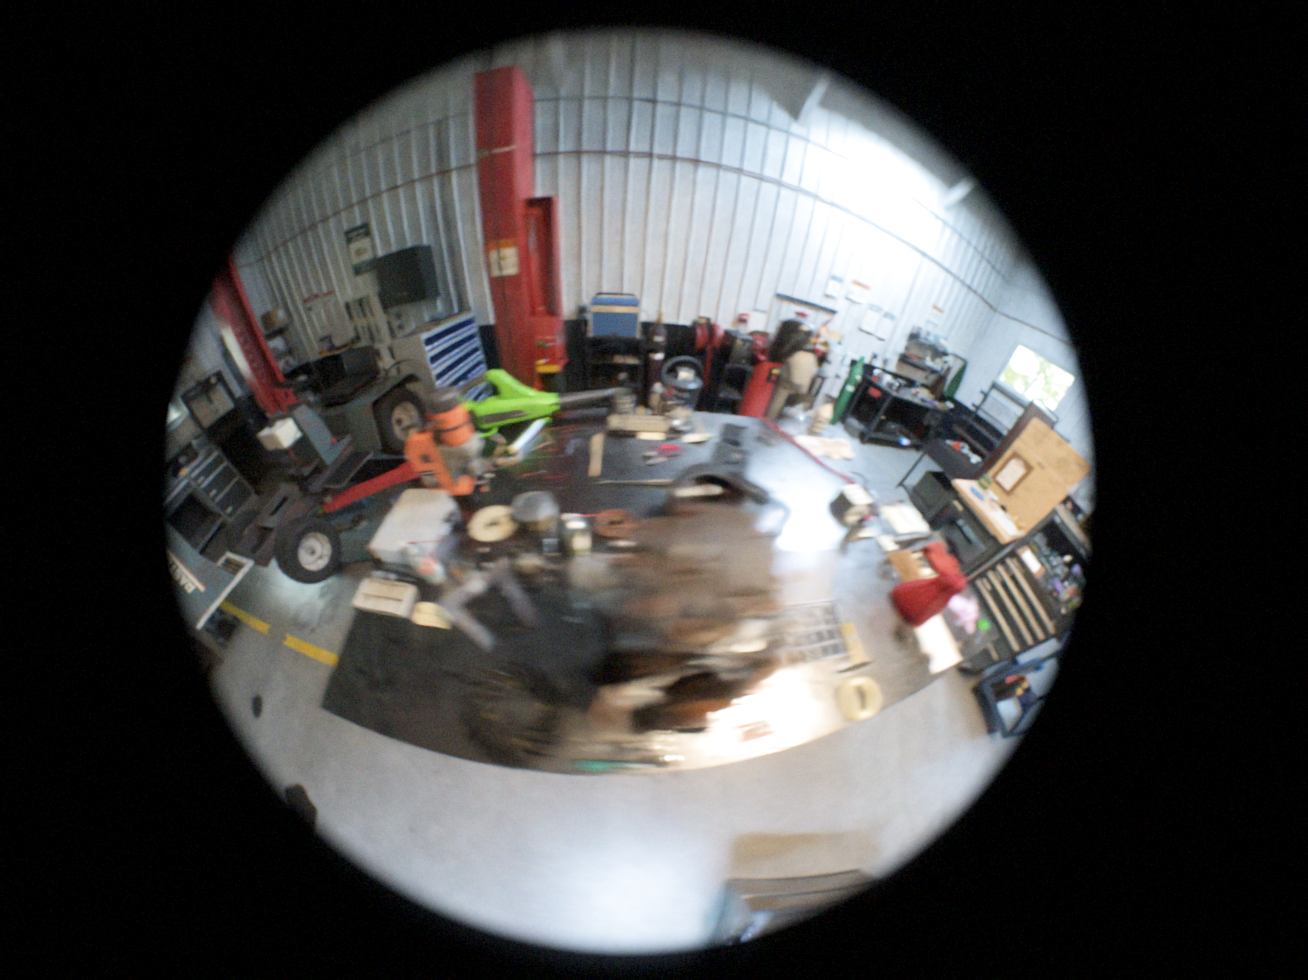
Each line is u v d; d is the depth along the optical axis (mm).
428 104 834
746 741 436
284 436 915
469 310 2524
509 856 556
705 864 572
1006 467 1061
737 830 679
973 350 2455
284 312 1849
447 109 938
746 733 437
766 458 1218
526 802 758
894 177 1230
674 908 418
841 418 3703
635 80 969
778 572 282
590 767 391
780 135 1250
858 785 723
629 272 2393
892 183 1276
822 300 2460
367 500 1700
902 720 915
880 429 3204
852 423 3281
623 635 324
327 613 1200
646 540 312
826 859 482
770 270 2303
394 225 1656
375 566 1534
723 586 264
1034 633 553
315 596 1254
